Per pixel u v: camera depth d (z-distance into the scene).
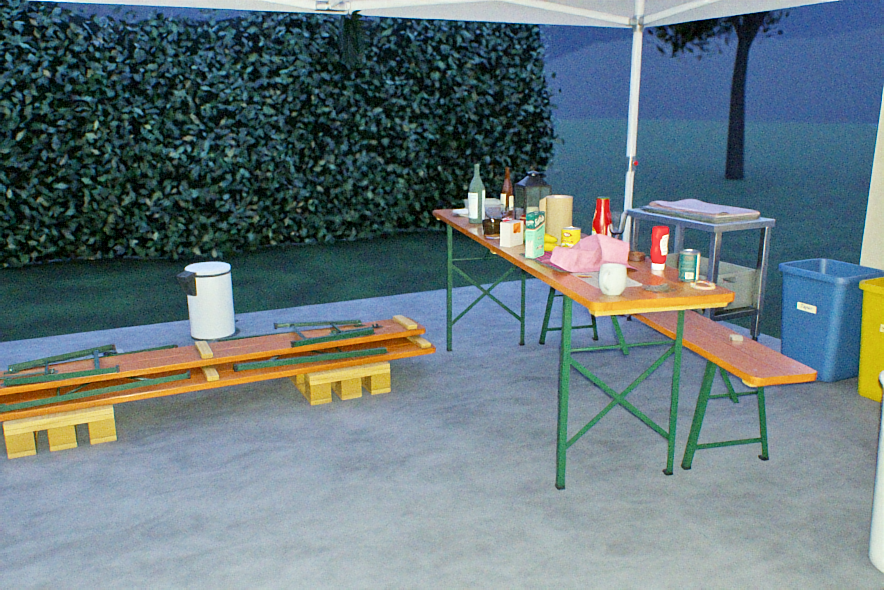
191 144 6.638
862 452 3.012
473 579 2.221
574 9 4.482
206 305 4.439
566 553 2.347
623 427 3.258
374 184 7.657
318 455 3.015
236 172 6.840
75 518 2.564
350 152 7.563
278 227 7.562
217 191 6.645
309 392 3.519
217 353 3.517
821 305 3.704
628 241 5.024
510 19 4.370
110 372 3.212
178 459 2.989
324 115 7.405
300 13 7.418
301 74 7.103
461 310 5.131
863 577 2.219
